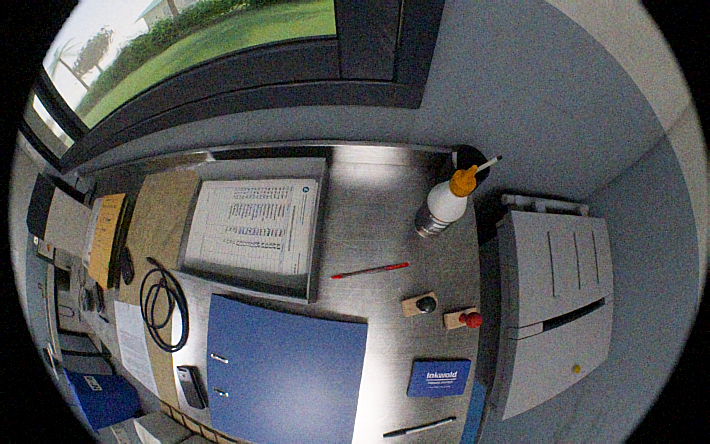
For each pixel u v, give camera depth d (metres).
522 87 0.242
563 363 0.254
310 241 0.394
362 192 0.434
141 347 0.277
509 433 0.501
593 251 0.351
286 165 0.403
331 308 0.354
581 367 0.233
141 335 0.291
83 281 0.300
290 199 0.421
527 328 0.305
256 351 0.288
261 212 0.411
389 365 0.314
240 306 0.312
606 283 0.310
